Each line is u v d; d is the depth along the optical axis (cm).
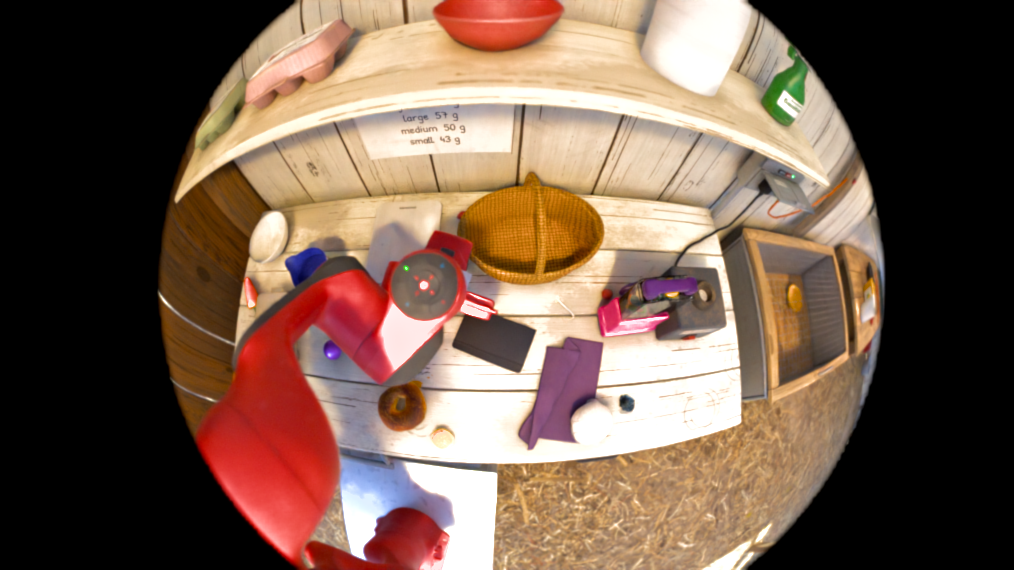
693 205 83.5
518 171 73.1
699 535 112.9
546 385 60.0
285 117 23.7
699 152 62.0
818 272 95.9
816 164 29.0
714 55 21.5
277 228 67.6
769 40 22.5
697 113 26.4
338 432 54.3
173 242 29.2
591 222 65.0
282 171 60.7
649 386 62.1
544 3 25.5
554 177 74.8
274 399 14.5
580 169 71.8
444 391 59.8
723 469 129.3
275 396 14.8
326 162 62.0
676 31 21.6
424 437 56.2
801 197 50.3
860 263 86.0
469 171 71.9
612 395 61.3
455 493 60.3
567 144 63.8
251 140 23.1
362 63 26.8
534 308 66.5
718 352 65.3
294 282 52.9
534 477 128.4
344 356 60.2
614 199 77.1
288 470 11.4
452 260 34.4
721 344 66.0
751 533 104.7
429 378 60.4
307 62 21.1
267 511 7.3
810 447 127.2
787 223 86.1
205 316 49.2
